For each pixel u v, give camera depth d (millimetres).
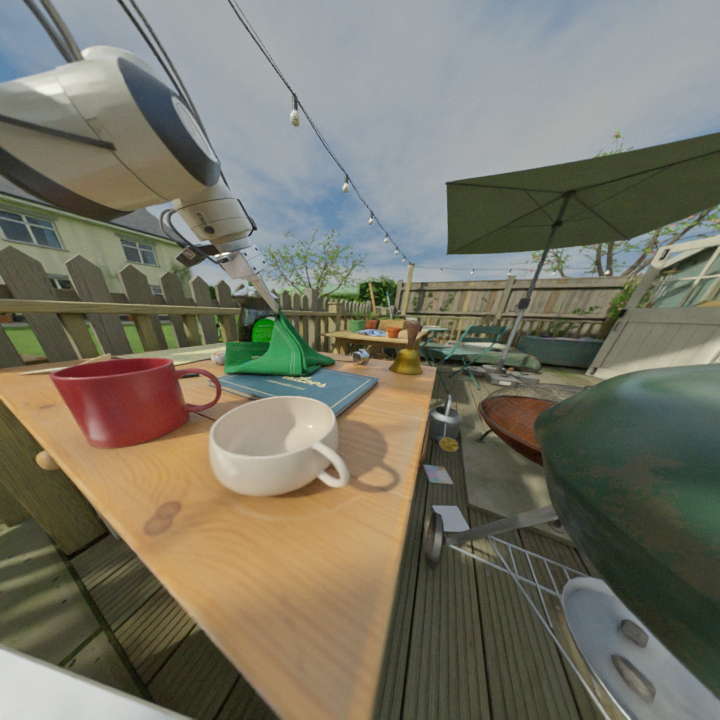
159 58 206
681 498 136
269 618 88
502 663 406
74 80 146
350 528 127
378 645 82
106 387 169
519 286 3477
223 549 113
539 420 286
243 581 100
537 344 2997
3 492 593
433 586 519
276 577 102
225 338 842
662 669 282
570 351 2863
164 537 118
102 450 187
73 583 499
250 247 347
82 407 169
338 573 104
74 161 170
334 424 164
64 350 663
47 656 395
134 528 122
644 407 182
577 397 267
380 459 188
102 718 110
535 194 1636
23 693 117
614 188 1541
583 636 309
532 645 430
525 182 1412
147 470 166
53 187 181
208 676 381
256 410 206
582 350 2805
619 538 164
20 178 171
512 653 419
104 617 447
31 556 549
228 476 127
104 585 498
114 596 480
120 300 765
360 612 91
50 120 153
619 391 216
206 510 135
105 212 214
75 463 170
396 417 266
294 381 358
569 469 197
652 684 270
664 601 144
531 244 2393
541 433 256
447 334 4265
